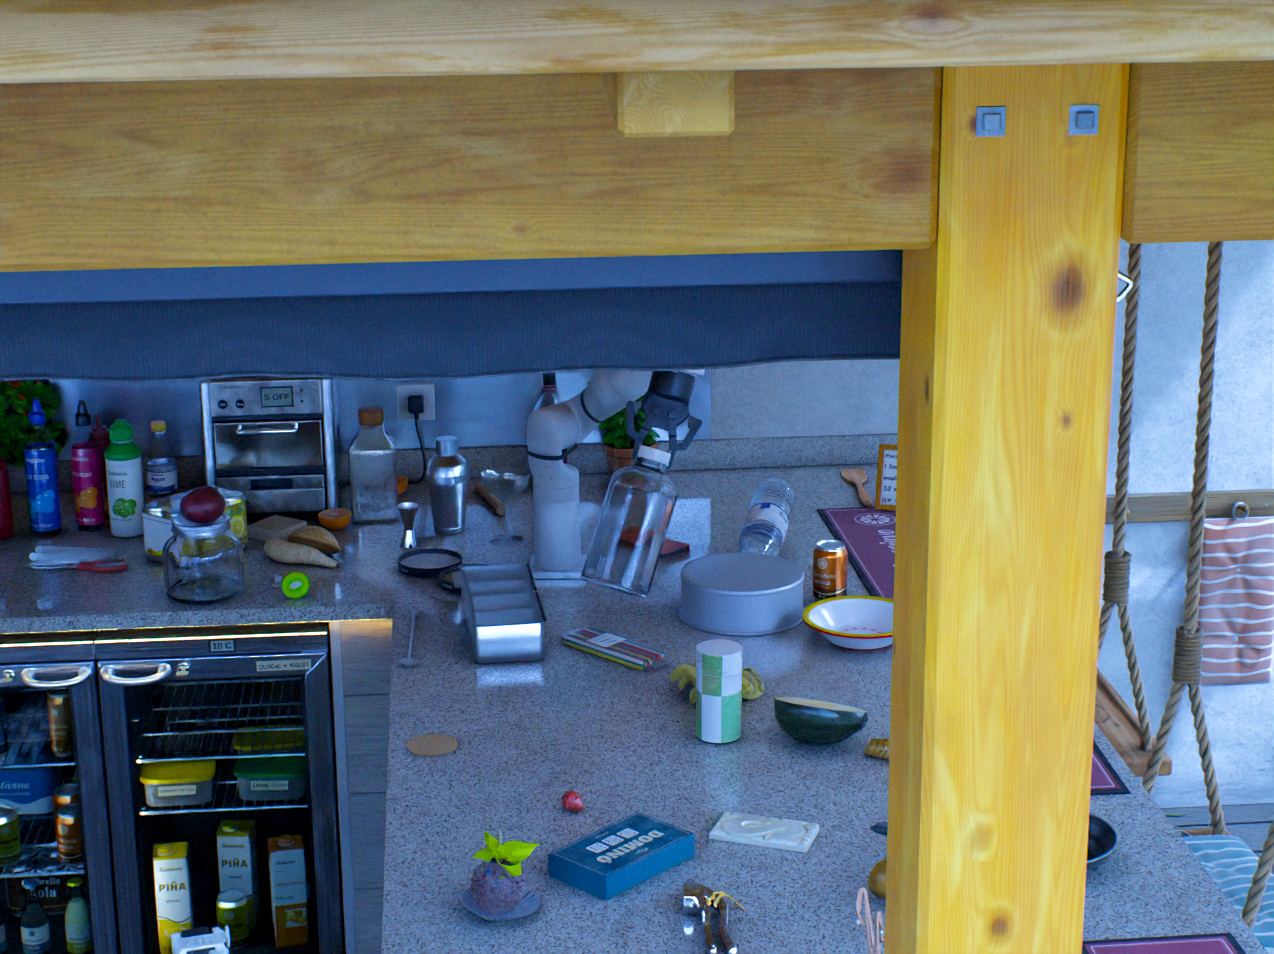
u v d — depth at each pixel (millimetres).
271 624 4403
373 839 4499
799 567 4254
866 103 1633
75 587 4439
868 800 3444
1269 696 5522
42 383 5017
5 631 4275
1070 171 1659
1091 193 1665
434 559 4551
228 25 1320
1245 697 5516
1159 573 5402
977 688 1770
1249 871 3777
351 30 1327
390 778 3539
